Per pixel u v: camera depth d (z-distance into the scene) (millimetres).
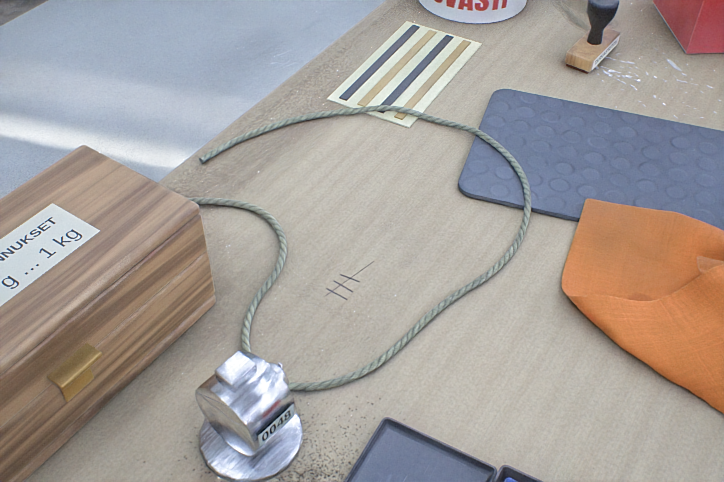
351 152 655
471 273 563
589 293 550
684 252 572
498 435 473
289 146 659
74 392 449
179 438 469
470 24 797
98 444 466
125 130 2064
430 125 681
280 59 2303
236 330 525
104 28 2408
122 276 447
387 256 574
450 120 687
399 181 631
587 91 719
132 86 2201
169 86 2203
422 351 515
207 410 445
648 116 686
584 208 602
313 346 517
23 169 1952
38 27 2407
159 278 474
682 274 563
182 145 2025
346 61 748
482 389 496
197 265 502
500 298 547
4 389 404
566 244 584
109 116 2105
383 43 770
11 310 418
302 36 2391
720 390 483
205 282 518
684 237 576
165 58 2299
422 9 816
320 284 554
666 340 509
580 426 478
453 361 510
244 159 647
